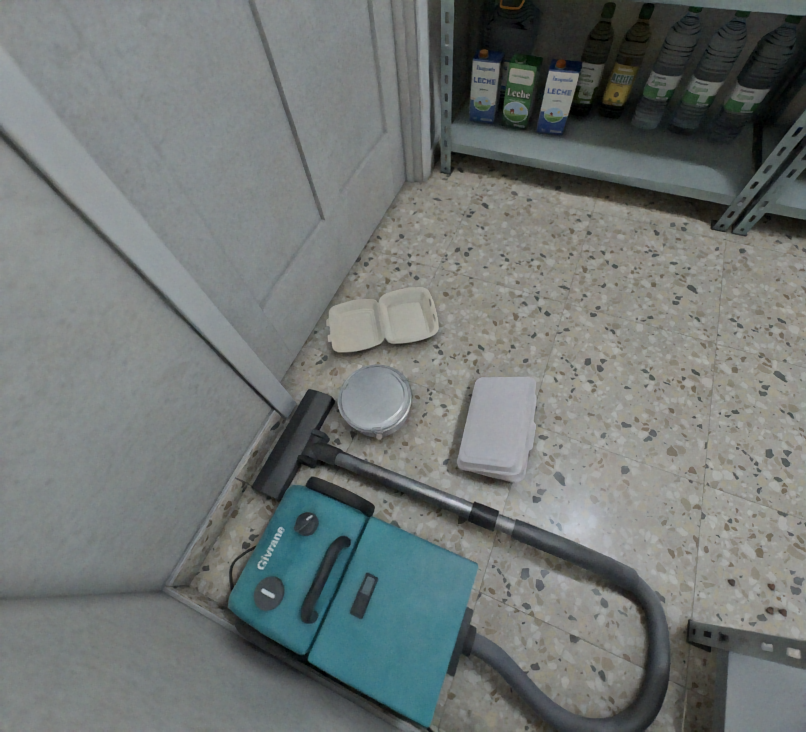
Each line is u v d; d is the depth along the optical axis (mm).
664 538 855
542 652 776
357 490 947
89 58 468
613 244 1250
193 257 693
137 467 652
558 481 925
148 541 730
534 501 908
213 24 608
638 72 1326
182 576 840
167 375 649
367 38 984
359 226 1230
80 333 501
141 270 538
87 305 498
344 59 927
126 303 545
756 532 848
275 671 679
